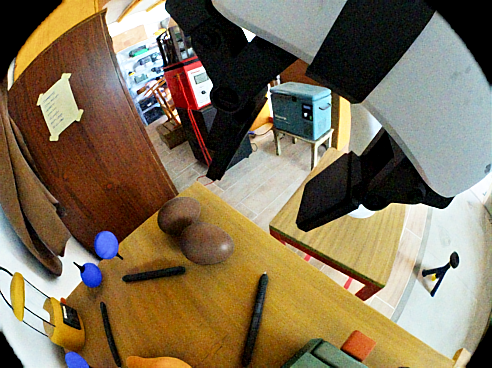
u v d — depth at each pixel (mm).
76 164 518
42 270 273
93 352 168
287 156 1807
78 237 633
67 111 381
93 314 226
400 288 799
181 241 245
